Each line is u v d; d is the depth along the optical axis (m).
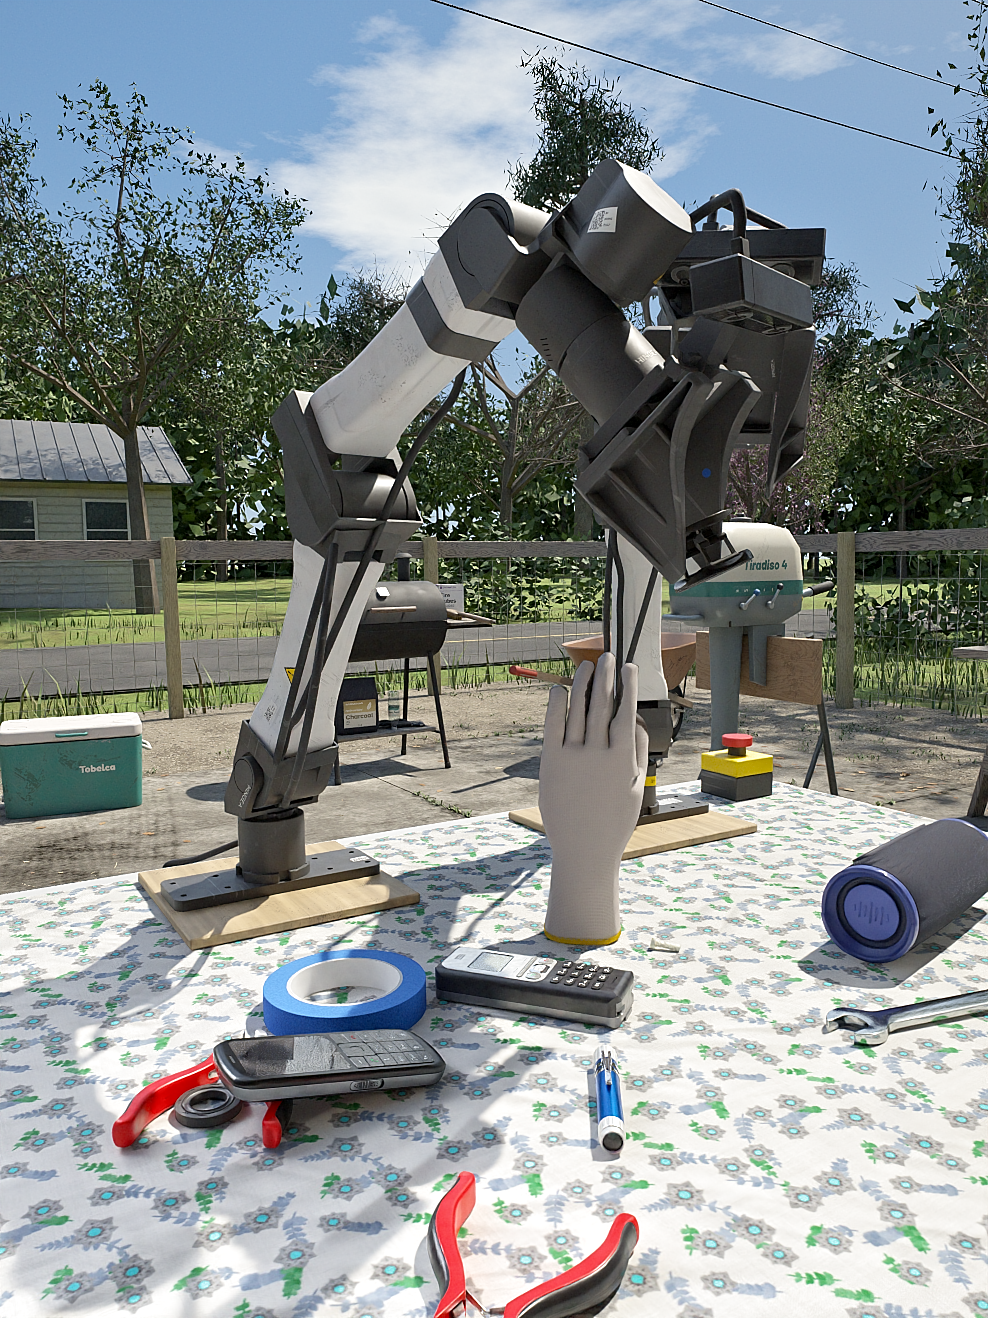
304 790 0.910
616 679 1.086
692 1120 0.551
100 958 0.790
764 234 0.687
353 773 5.212
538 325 0.629
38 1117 0.561
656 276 0.604
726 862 1.023
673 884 0.955
